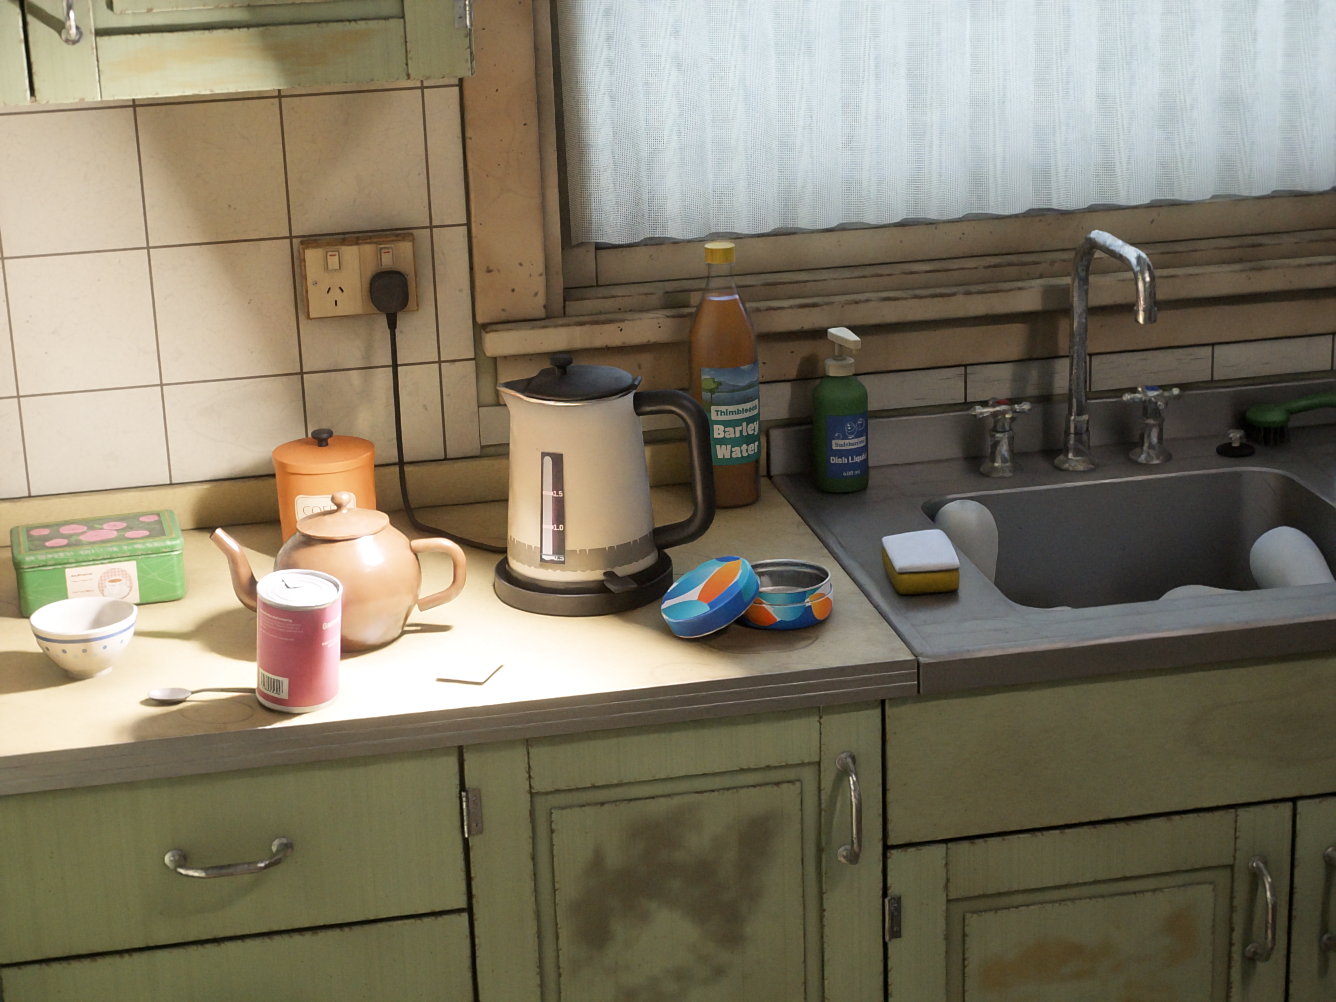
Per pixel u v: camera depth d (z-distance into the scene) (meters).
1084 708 2.458
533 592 2.537
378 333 2.826
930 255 2.983
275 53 2.404
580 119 2.855
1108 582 2.928
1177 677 2.468
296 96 2.733
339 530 2.431
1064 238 3.009
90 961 2.333
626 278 2.919
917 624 2.483
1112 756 2.479
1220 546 2.945
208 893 2.336
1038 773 2.469
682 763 2.392
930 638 2.446
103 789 2.287
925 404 2.978
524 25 2.746
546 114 2.795
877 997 2.506
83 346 2.766
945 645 2.427
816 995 2.499
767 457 2.955
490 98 2.762
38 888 2.302
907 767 2.439
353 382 2.836
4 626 2.561
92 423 2.793
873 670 2.388
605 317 2.852
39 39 2.358
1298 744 2.516
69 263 2.737
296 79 2.415
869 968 2.495
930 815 2.459
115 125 2.705
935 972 2.511
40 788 2.262
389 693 2.356
